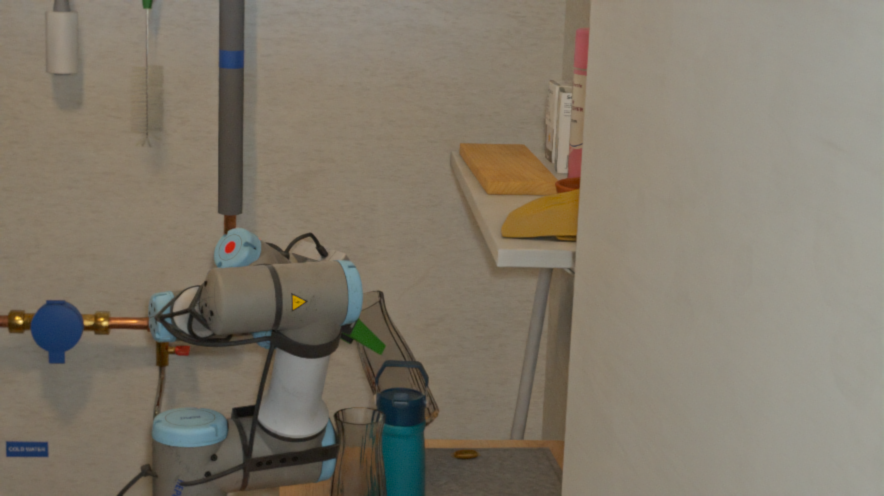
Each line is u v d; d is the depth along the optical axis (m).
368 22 2.777
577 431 1.455
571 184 2.159
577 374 1.454
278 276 1.821
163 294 2.000
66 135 2.780
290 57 2.780
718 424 1.103
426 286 2.896
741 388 1.061
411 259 2.882
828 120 0.926
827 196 0.928
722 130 1.093
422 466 2.211
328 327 1.855
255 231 2.847
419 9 2.779
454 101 2.822
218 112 2.732
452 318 2.915
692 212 1.152
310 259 2.205
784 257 0.990
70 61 2.677
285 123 2.807
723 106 1.091
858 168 0.888
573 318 1.466
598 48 1.383
